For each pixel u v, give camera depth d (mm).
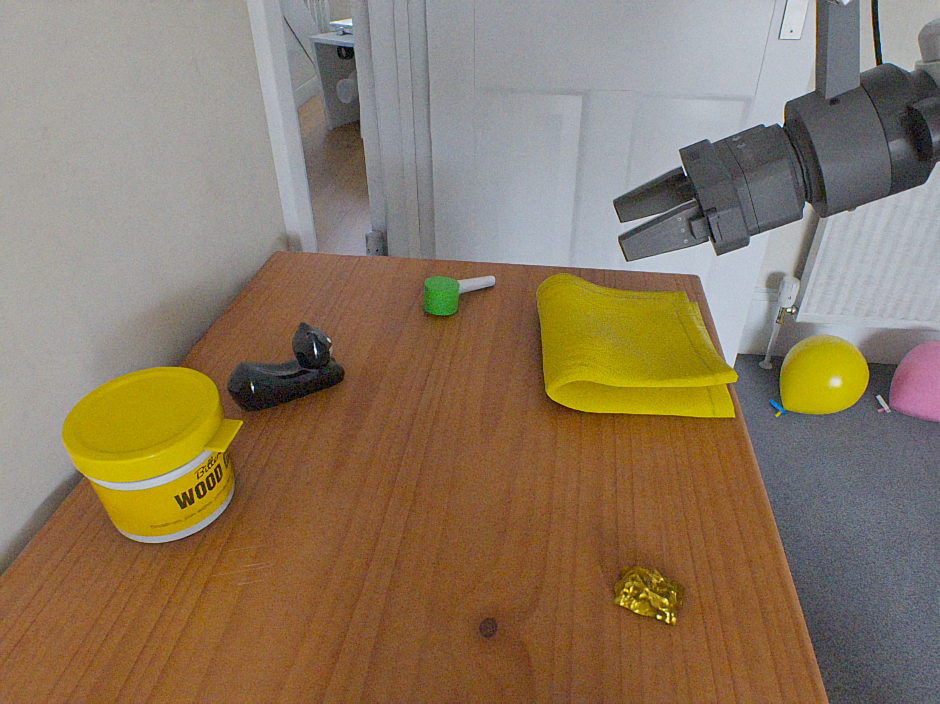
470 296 578
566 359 444
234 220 615
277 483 394
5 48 343
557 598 328
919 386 1619
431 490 389
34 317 380
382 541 358
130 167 458
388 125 1517
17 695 286
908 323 1748
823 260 1686
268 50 624
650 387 454
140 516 341
